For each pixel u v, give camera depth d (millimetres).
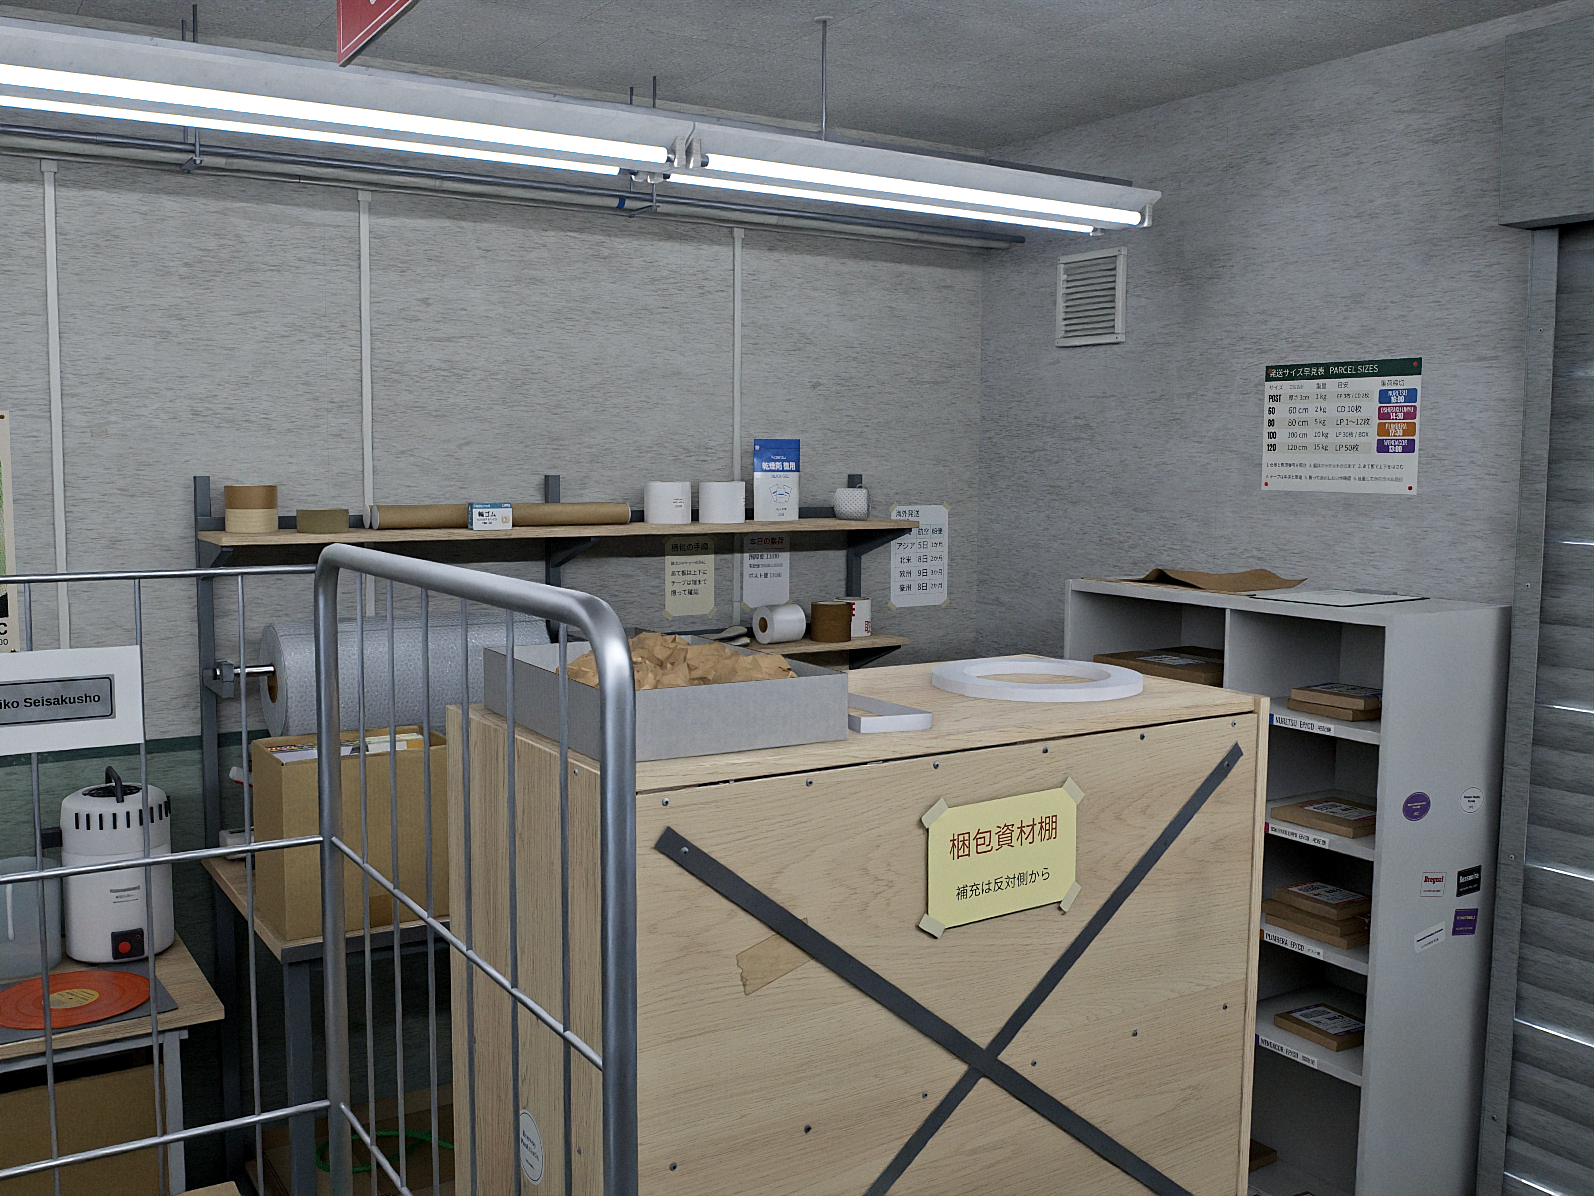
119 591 3117
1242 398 3524
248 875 1523
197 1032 3280
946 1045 1558
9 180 2936
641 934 1348
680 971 1374
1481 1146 2971
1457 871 2922
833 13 2965
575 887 1396
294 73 2335
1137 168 3778
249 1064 3349
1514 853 2887
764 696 1447
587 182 3620
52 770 3074
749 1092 1429
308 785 2638
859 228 3917
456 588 1162
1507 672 2959
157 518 3146
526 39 3165
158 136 3081
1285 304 3404
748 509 3887
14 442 2983
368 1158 3153
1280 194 3400
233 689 3018
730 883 1392
